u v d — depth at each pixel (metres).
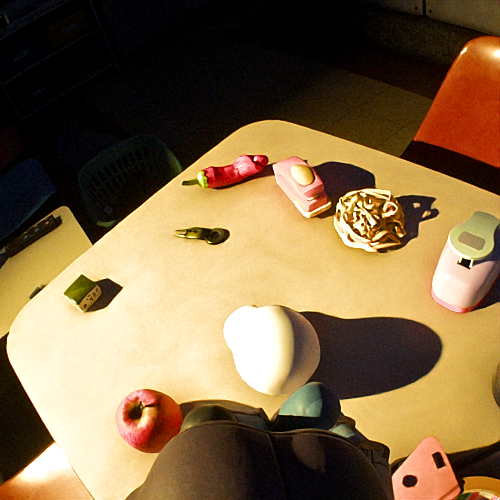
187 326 0.503
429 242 0.505
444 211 0.533
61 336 0.535
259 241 0.572
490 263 0.413
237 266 0.550
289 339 0.369
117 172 1.921
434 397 0.378
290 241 0.559
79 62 3.390
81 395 0.466
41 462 0.698
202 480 0.091
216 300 0.520
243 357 0.380
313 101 2.224
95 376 0.481
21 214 1.302
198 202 0.658
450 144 0.893
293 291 0.504
